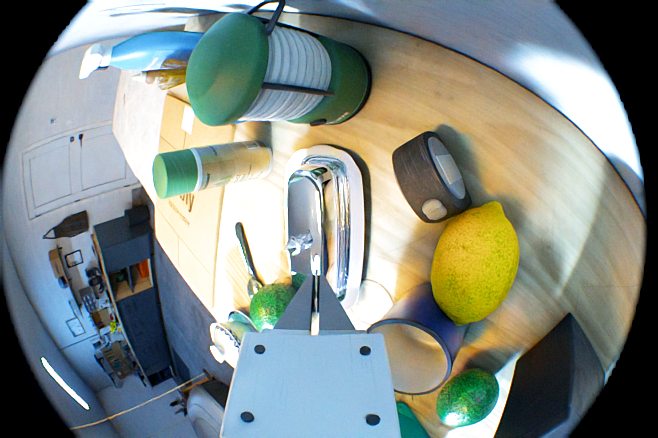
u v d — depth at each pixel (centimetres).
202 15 40.0
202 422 139.1
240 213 44.2
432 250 27.0
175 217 59.4
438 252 20.6
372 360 13.7
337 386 12.2
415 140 20.2
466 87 20.6
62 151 197.1
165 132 54.7
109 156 267.0
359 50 25.6
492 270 17.1
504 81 18.0
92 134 227.2
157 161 26.7
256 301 32.6
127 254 308.5
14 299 120.2
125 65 28.5
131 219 305.2
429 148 19.4
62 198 224.8
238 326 46.4
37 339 166.2
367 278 32.7
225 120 18.3
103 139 246.3
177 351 449.2
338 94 23.0
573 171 15.9
